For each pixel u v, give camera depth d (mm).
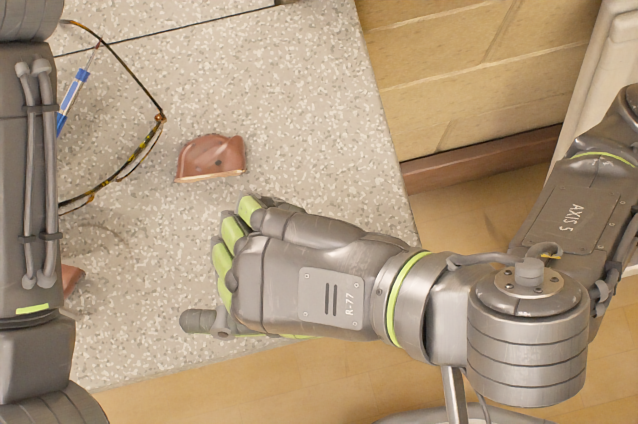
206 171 1139
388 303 860
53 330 932
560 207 934
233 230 917
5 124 894
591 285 857
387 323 862
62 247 1145
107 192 1154
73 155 1158
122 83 1171
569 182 968
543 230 905
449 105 1697
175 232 1150
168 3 1184
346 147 1168
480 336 819
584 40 1572
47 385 941
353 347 2051
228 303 925
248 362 2042
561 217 921
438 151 1958
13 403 924
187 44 1178
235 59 1178
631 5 1372
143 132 1164
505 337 807
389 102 1608
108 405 2024
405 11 1296
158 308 1139
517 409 2044
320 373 2043
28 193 907
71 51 1174
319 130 1169
